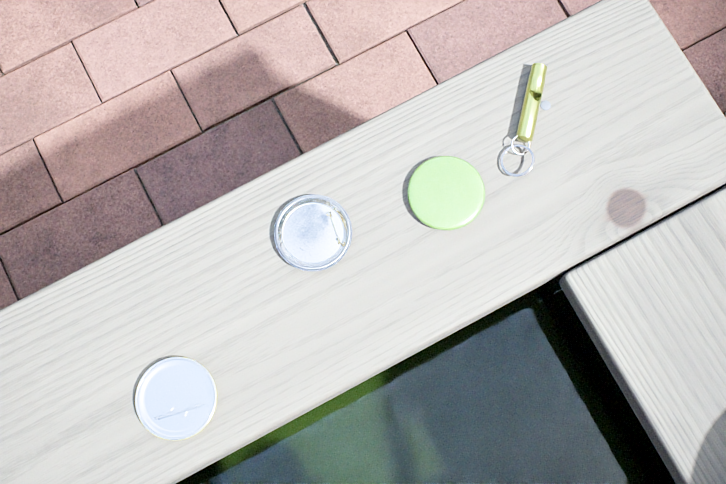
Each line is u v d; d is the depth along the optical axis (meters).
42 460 0.678
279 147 1.312
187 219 0.714
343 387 0.686
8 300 1.273
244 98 1.329
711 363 0.683
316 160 0.722
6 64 1.347
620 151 0.719
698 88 0.729
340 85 1.330
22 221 1.299
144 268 0.707
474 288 0.698
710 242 0.702
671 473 0.686
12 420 0.684
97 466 0.676
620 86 0.730
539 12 1.349
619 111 0.726
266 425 0.680
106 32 1.354
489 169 0.718
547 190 0.713
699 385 0.680
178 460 0.676
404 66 1.335
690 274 0.698
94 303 0.702
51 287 0.705
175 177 1.306
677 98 0.727
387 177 0.718
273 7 1.358
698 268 0.698
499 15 1.349
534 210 0.710
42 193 1.305
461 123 0.726
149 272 0.706
